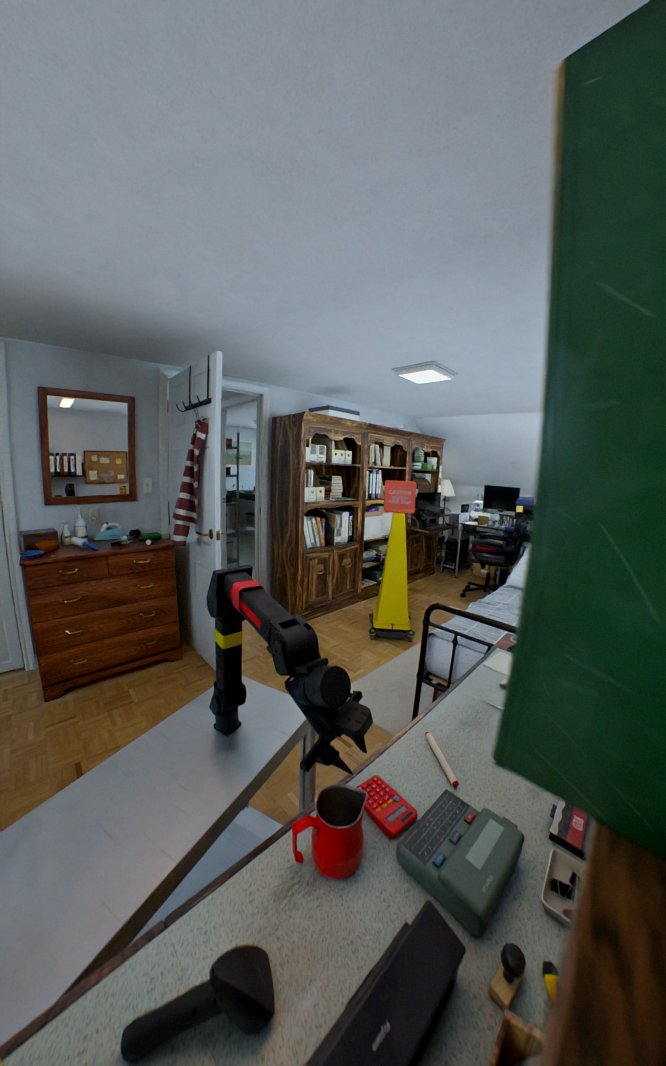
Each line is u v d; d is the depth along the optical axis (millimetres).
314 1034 308
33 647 2077
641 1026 66
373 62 512
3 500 1873
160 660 2345
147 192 815
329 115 613
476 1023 316
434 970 314
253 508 7107
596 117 98
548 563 129
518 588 2422
